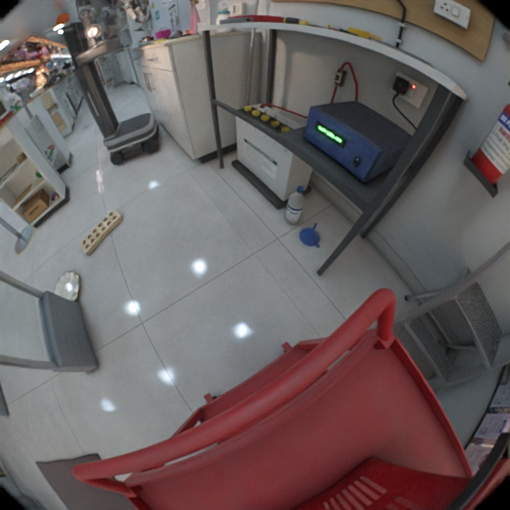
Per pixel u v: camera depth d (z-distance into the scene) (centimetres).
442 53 19.7
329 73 61.7
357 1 24.2
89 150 155.3
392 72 40.5
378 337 21.3
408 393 18.9
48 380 61.0
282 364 61.5
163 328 81.4
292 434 18.0
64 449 41.1
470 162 29.3
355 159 47.2
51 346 50.1
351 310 85.0
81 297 86.0
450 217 53.1
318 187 116.4
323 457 16.0
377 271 93.8
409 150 29.6
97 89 82.5
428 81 31.9
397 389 19.5
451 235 55.6
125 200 116.8
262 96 105.6
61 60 451.7
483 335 34.6
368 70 47.4
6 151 58.8
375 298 16.9
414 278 83.1
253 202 113.6
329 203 114.2
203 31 49.7
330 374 21.7
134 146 127.3
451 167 43.7
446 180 48.1
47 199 108.4
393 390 19.5
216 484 14.1
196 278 92.6
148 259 97.0
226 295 89.0
